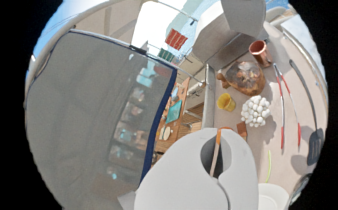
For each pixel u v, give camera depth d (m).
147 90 0.371
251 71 0.245
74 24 0.194
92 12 0.276
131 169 0.243
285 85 0.160
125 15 0.782
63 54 0.183
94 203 0.127
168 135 1.268
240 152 0.051
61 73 0.198
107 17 0.502
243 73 0.271
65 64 0.205
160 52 1.767
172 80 0.417
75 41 0.212
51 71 0.149
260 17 0.057
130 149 0.281
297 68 0.101
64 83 0.210
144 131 0.351
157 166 0.051
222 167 0.072
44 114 0.093
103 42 0.306
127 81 0.341
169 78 0.413
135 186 0.227
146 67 0.374
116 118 0.314
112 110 0.315
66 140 0.150
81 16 0.201
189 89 1.943
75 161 0.149
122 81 0.334
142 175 0.251
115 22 0.716
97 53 0.280
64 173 0.106
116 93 0.329
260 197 0.095
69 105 0.209
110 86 0.318
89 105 0.269
